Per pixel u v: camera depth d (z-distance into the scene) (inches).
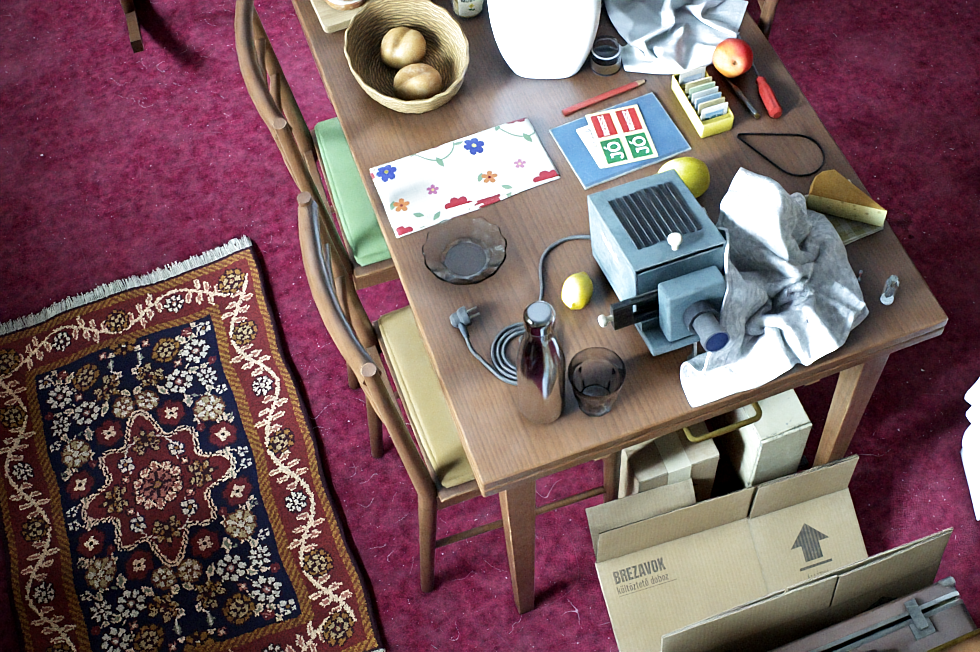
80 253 125.21
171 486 110.89
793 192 87.02
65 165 131.41
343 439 112.77
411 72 91.79
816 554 102.03
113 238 125.96
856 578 86.56
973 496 105.79
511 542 90.46
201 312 120.40
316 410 114.46
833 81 131.87
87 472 111.99
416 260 85.66
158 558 107.36
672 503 100.78
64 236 126.46
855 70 132.56
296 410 114.09
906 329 80.79
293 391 115.14
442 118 92.14
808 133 89.71
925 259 119.49
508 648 101.95
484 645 102.19
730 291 76.27
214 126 133.00
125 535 108.60
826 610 88.94
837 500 103.13
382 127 92.00
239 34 91.61
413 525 108.09
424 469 87.25
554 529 107.21
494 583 104.96
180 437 113.43
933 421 110.44
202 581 106.07
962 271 118.55
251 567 106.42
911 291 82.28
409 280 84.83
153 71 137.80
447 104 92.83
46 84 137.83
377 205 88.28
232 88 135.72
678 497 100.87
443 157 89.05
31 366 118.24
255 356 117.40
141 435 113.76
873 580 87.95
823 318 80.71
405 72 91.78
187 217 126.81
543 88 93.17
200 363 117.40
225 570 106.44
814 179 85.03
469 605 104.06
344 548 106.86
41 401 116.16
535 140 90.12
